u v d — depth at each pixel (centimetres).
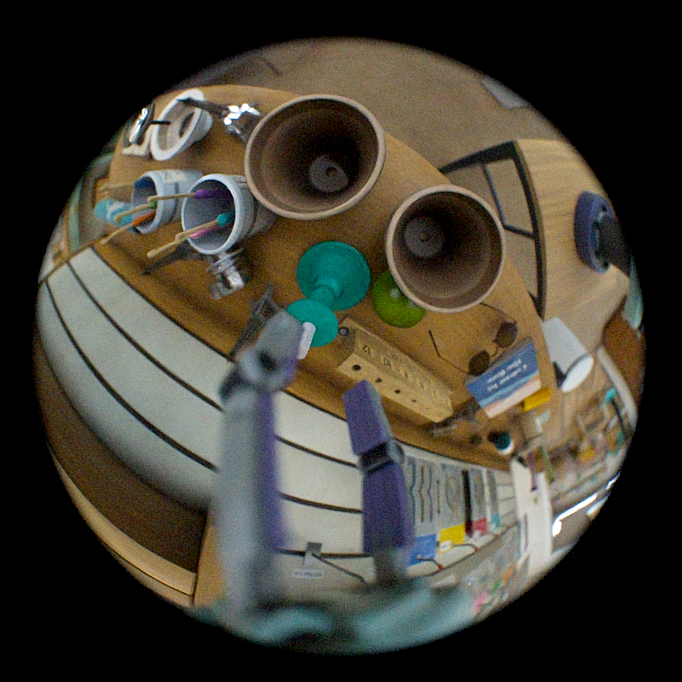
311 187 17.2
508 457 68.8
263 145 9.6
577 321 83.2
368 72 25.5
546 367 28.3
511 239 72.9
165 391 20.5
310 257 23.6
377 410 7.8
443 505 26.0
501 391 33.1
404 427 45.0
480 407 40.2
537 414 40.6
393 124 49.6
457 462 48.6
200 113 6.3
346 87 35.4
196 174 14.7
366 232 21.3
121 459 10.6
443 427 43.7
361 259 22.9
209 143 12.7
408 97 35.1
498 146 12.6
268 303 27.3
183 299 30.4
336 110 7.3
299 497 23.0
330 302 19.4
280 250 24.2
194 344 27.7
